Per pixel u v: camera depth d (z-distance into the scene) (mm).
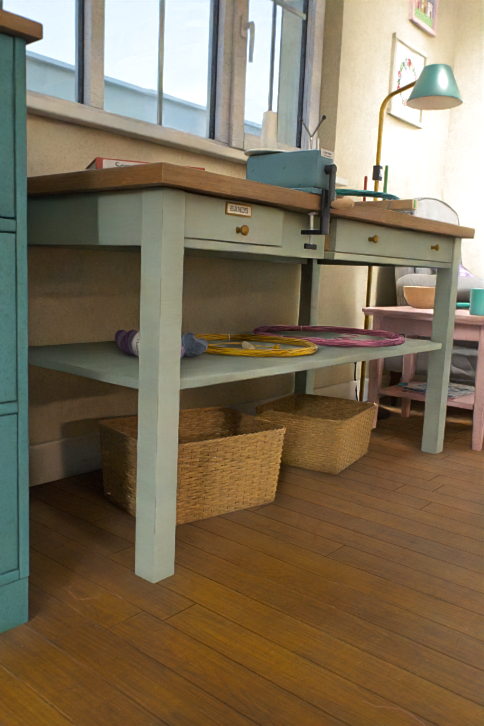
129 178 1098
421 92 2367
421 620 1107
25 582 1037
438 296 2114
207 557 1315
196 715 847
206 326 2147
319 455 1904
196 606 1122
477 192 3317
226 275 2191
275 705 874
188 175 1089
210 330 2164
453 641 1047
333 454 1882
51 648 982
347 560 1329
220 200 1209
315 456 1913
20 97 926
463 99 3323
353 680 935
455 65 3336
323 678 937
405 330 2373
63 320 1715
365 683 929
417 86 2396
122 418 1654
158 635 1028
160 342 1130
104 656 967
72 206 1268
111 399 1875
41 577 1202
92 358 1429
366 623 1090
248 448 1548
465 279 2662
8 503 995
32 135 1579
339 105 2582
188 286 2058
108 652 978
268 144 1471
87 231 1244
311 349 1645
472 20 3261
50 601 1118
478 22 3243
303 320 2472
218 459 1498
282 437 1618
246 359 1519
